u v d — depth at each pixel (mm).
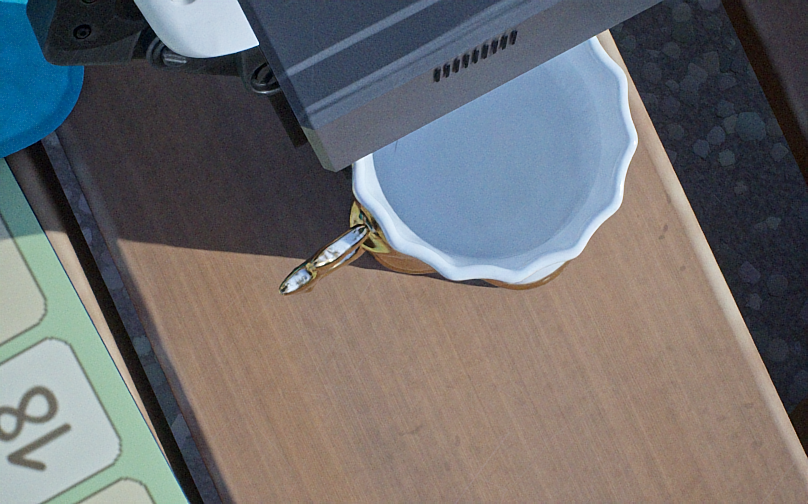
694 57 1188
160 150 444
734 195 1184
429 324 442
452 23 252
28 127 442
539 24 259
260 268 442
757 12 747
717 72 1188
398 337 441
